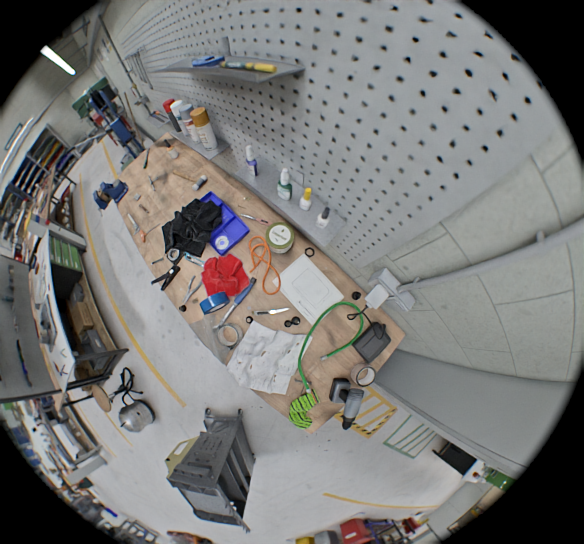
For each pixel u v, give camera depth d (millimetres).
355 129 266
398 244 419
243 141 581
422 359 784
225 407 1478
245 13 108
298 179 546
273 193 561
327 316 844
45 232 1065
